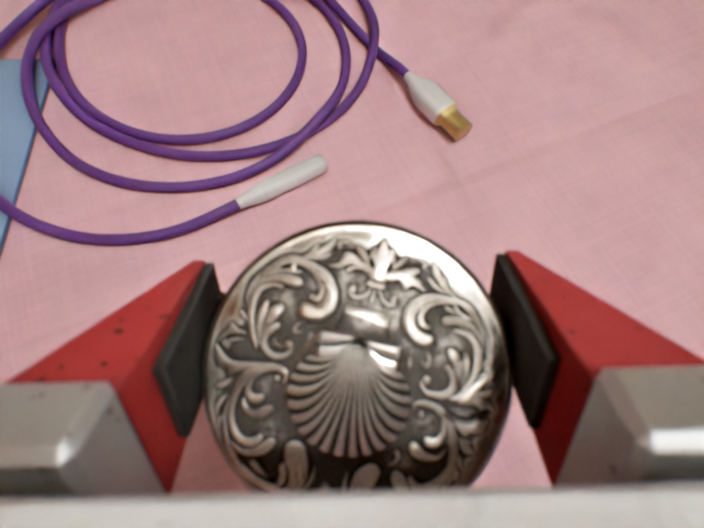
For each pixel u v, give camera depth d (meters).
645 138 0.238
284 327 0.083
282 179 0.205
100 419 0.054
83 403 0.054
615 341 0.066
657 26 0.277
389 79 0.247
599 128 0.240
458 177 0.221
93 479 0.053
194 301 0.084
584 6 0.281
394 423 0.078
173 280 0.087
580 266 0.204
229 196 0.210
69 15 0.246
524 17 0.274
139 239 0.193
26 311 0.182
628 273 0.204
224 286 0.191
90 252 0.195
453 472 0.082
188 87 0.237
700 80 0.259
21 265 0.190
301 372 0.080
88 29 0.251
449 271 0.085
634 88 0.254
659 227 0.215
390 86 0.244
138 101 0.231
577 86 0.252
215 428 0.084
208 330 0.090
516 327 0.083
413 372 0.082
